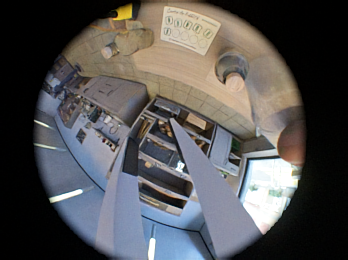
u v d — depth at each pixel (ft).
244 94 0.341
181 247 1.764
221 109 3.566
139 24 0.181
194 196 4.149
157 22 0.173
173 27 0.187
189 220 3.556
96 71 4.336
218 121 4.499
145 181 3.254
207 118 4.732
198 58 0.309
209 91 0.480
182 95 4.101
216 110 3.825
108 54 0.172
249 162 3.483
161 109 5.314
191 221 3.528
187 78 0.469
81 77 5.510
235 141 4.724
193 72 0.407
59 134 4.053
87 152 4.328
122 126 5.263
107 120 4.549
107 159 4.424
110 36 1.557
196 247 1.784
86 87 4.013
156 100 5.073
